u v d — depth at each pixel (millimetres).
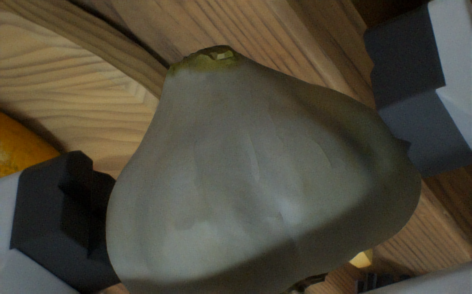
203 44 402
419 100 121
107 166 475
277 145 127
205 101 138
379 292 98
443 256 553
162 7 384
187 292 131
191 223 126
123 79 398
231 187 126
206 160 129
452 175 520
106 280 152
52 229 141
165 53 415
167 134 138
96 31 391
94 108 421
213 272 127
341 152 128
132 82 400
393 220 136
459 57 120
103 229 152
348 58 416
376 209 130
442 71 121
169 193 129
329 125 131
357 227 128
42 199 146
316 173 126
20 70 404
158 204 130
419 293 95
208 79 141
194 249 127
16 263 143
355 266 595
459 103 116
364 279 612
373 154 132
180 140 134
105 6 392
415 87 121
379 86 125
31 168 153
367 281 593
